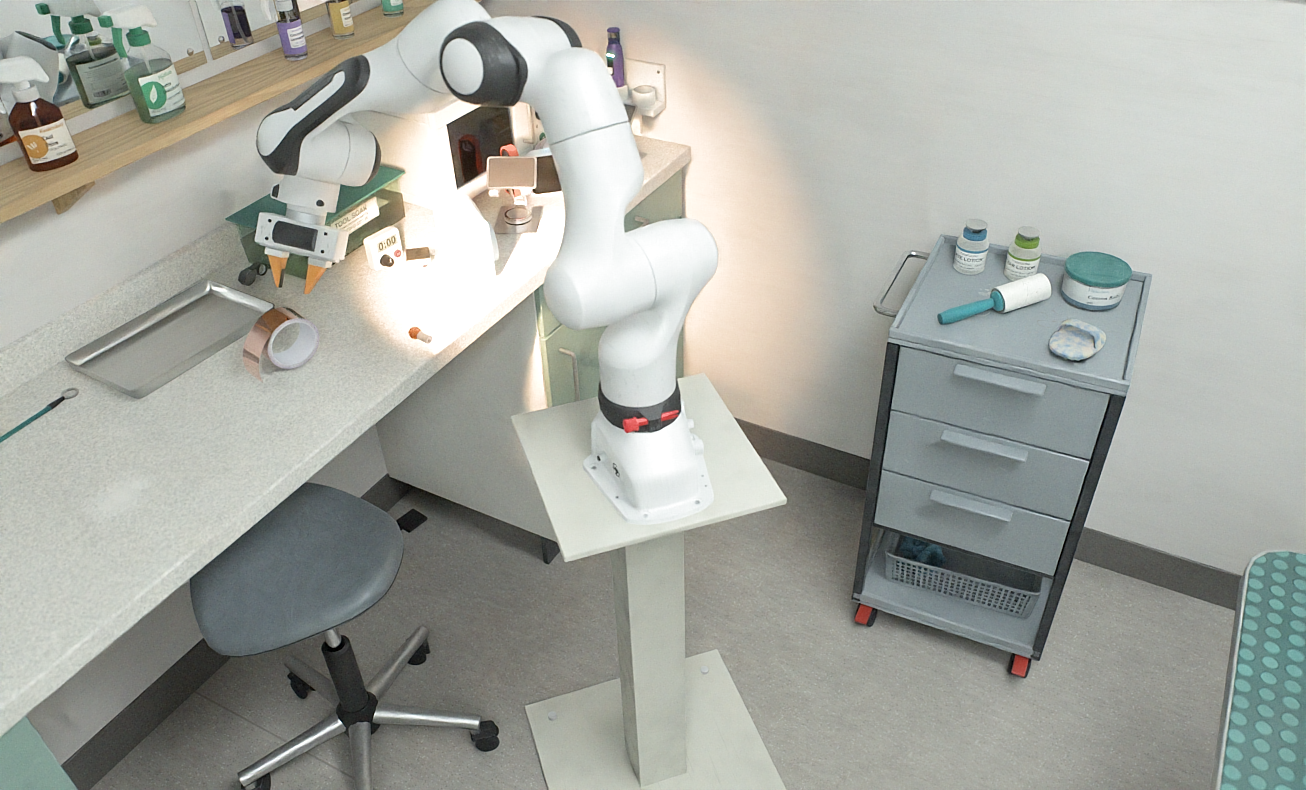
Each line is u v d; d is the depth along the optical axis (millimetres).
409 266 1971
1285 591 1444
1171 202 1979
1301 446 2128
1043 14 1900
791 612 2451
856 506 2732
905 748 2156
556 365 2195
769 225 2451
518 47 1305
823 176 2308
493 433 2387
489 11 2491
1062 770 2109
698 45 2274
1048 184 2074
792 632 2404
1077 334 1864
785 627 2416
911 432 2030
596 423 1538
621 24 2337
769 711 2235
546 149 2199
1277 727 1272
